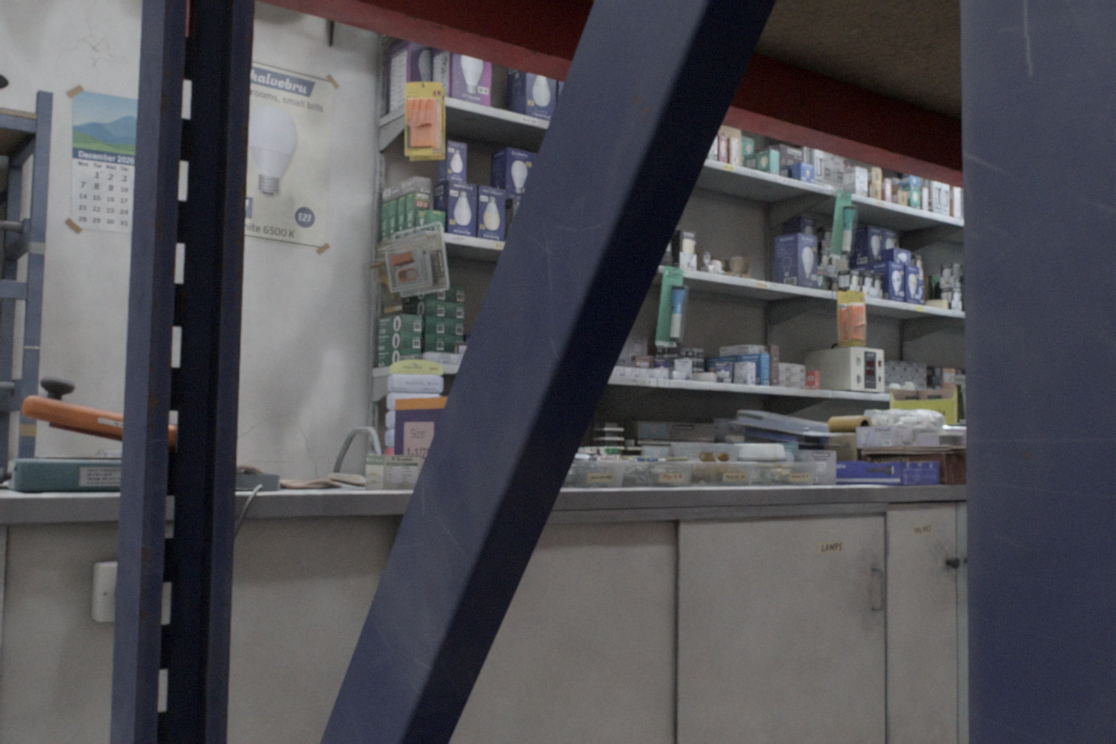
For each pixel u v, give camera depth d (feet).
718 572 7.748
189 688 2.045
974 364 0.567
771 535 8.092
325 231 11.953
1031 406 0.539
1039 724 0.527
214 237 2.115
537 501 1.045
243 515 5.621
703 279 13.661
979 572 0.558
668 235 0.935
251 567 5.812
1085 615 0.511
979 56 0.574
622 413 14.370
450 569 1.087
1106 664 0.502
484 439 1.048
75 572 5.286
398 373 10.973
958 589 9.478
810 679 8.274
